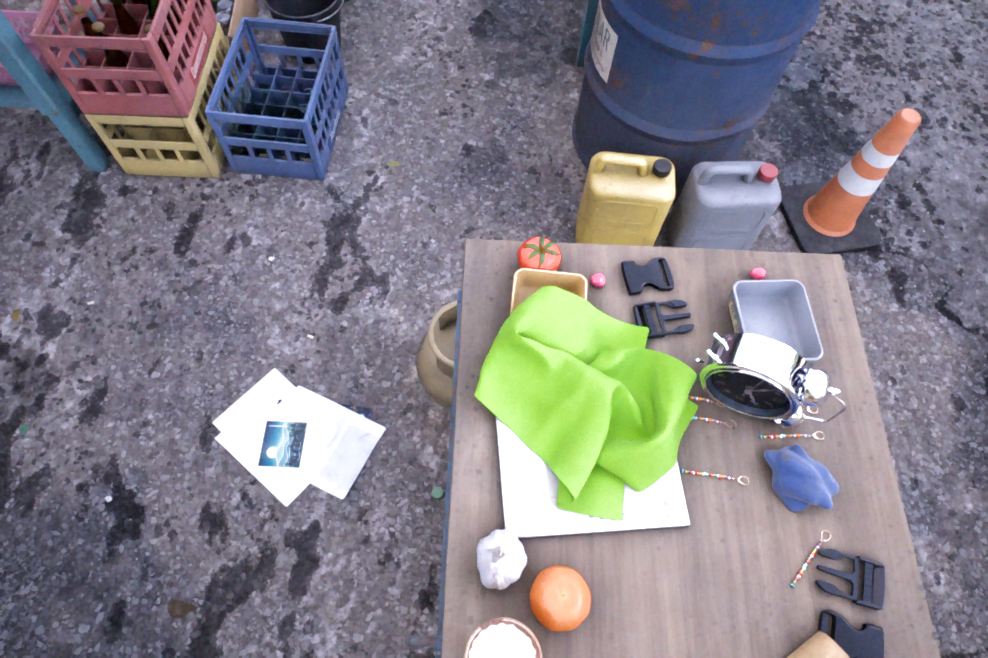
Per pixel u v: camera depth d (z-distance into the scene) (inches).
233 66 81.01
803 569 28.82
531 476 30.02
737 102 69.84
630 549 29.06
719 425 31.78
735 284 33.56
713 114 70.83
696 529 29.54
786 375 28.28
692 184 72.55
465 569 28.47
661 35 63.82
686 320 34.32
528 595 28.08
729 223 73.52
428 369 64.88
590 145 83.35
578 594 26.28
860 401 32.58
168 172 82.86
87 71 68.61
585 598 26.44
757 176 70.98
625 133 76.58
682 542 29.27
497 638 25.86
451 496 29.86
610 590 28.27
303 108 84.14
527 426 30.97
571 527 29.06
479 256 35.68
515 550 27.28
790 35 63.77
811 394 28.04
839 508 30.17
